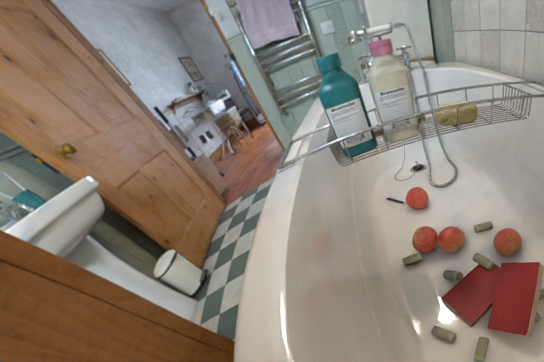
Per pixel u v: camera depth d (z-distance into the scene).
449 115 0.418
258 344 0.152
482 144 0.861
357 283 0.422
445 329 0.557
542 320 0.578
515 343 0.550
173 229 0.755
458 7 0.592
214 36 1.476
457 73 0.725
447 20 0.706
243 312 0.169
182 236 0.826
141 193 0.534
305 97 1.121
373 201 0.853
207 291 0.858
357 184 0.760
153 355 0.095
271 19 0.585
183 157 0.866
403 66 0.303
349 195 0.612
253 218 1.166
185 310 0.724
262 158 1.791
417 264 0.689
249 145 2.280
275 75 0.890
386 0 0.636
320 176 0.410
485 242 0.723
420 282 0.654
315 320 0.219
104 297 0.063
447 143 1.017
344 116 0.325
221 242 1.076
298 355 0.161
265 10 0.530
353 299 0.367
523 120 0.578
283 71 0.900
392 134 0.399
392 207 0.840
